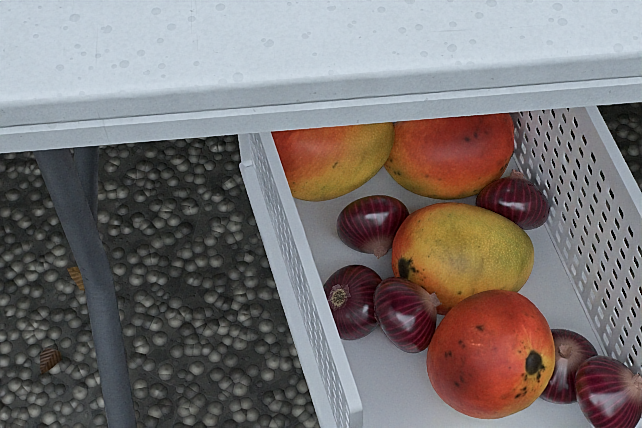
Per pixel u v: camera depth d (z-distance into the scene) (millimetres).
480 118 1300
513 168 1396
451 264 1217
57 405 1266
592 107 1149
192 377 1279
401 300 1188
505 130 1308
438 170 1301
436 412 1241
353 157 1280
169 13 568
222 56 554
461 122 1297
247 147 1382
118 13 569
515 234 1248
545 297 1307
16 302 1331
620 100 581
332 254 1342
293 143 1264
